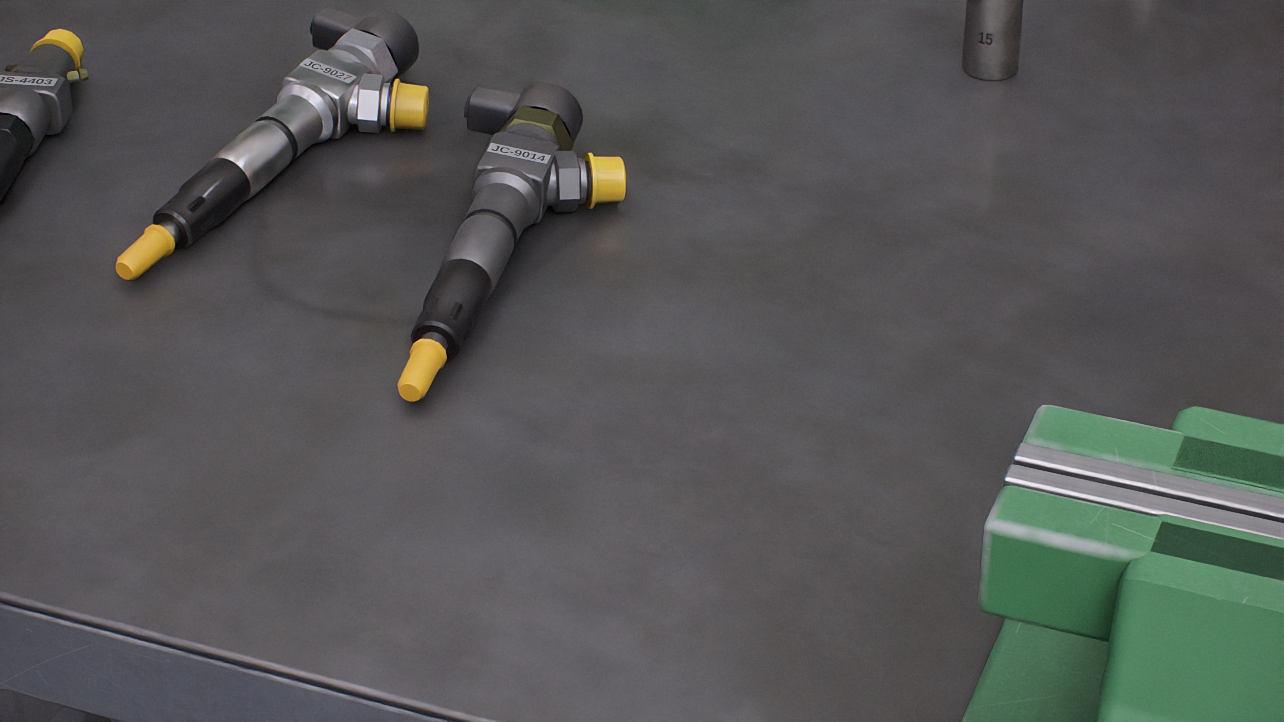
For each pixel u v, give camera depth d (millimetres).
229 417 874
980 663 774
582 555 815
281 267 948
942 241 961
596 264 949
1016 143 1018
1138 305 927
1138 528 621
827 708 758
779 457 856
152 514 832
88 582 805
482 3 1114
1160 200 984
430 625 789
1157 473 639
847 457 855
